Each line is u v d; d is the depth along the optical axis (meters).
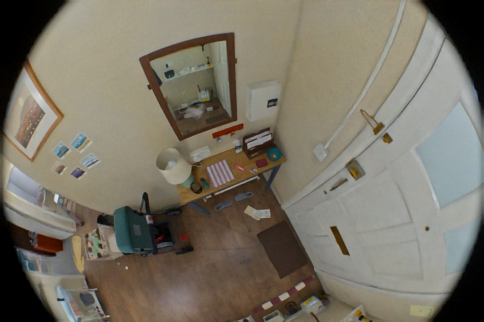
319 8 0.262
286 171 1.304
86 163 0.510
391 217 0.374
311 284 1.249
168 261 1.390
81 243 1.194
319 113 0.652
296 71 0.646
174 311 1.018
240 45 0.475
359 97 0.380
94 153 0.514
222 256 1.474
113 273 1.120
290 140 1.039
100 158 0.568
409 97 0.184
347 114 0.475
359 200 0.573
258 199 1.825
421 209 0.212
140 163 0.809
